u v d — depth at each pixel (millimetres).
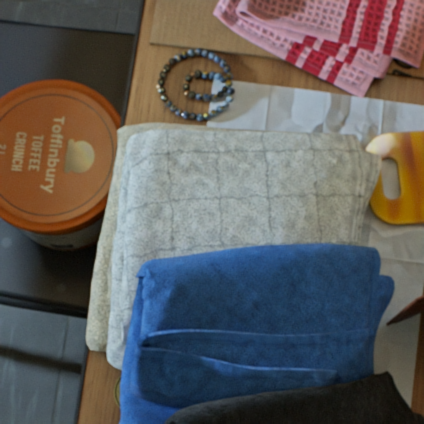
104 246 753
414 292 761
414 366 753
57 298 1056
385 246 766
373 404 706
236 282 673
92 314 743
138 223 704
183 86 780
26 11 1584
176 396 693
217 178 709
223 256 676
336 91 784
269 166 709
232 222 704
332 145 721
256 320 681
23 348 1509
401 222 763
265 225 703
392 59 782
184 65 789
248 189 708
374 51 774
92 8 1584
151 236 703
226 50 785
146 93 786
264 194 707
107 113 947
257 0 769
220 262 673
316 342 688
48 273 1060
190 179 709
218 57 782
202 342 683
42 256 1063
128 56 1092
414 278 762
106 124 945
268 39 781
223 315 678
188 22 789
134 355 675
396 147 771
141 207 706
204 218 705
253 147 714
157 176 708
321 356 693
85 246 1050
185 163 709
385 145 771
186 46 786
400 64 782
